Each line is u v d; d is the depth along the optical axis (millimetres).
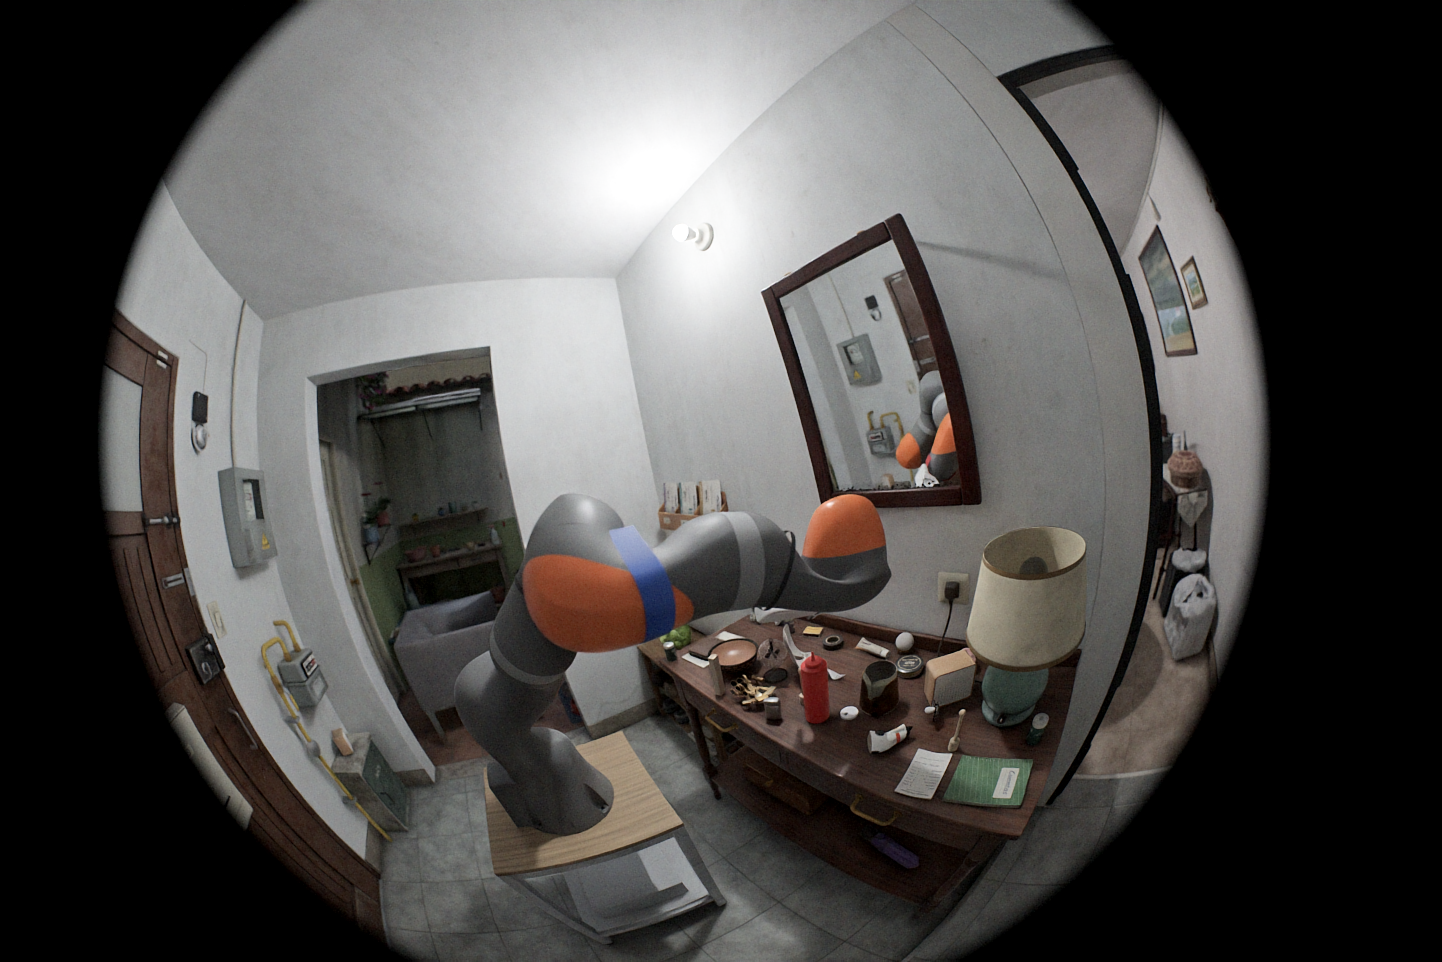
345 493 1904
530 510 1537
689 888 482
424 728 1416
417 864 387
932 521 711
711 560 398
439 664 1406
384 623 1970
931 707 474
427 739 1314
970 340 575
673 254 1400
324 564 975
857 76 541
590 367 1771
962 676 480
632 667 1670
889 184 619
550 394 1650
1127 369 281
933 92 413
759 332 1095
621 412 1833
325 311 1055
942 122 440
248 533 589
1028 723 307
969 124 390
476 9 262
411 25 211
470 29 315
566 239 1402
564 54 502
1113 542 322
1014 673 356
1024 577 338
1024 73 195
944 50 315
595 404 1764
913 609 761
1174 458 592
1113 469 330
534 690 517
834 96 625
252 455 771
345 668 914
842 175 712
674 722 1582
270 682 455
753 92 741
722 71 651
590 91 658
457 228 1067
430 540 3382
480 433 3857
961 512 645
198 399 372
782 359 1038
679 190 1233
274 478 871
